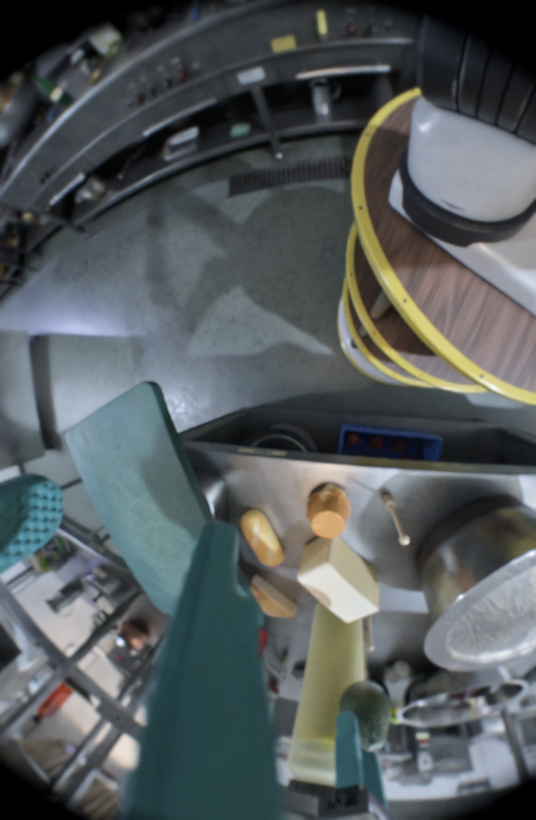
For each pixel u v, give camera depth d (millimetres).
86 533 2195
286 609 426
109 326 1455
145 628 761
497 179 94
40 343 1796
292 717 1470
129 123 523
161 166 901
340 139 772
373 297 433
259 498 406
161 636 723
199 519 301
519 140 58
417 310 239
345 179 847
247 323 1183
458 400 978
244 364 1242
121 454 318
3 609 412
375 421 918
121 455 318
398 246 224
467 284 211
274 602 428
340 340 1005
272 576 448
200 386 1349
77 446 355
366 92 525
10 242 1323
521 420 888
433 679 344
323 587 321
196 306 1237
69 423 1872
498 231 135
